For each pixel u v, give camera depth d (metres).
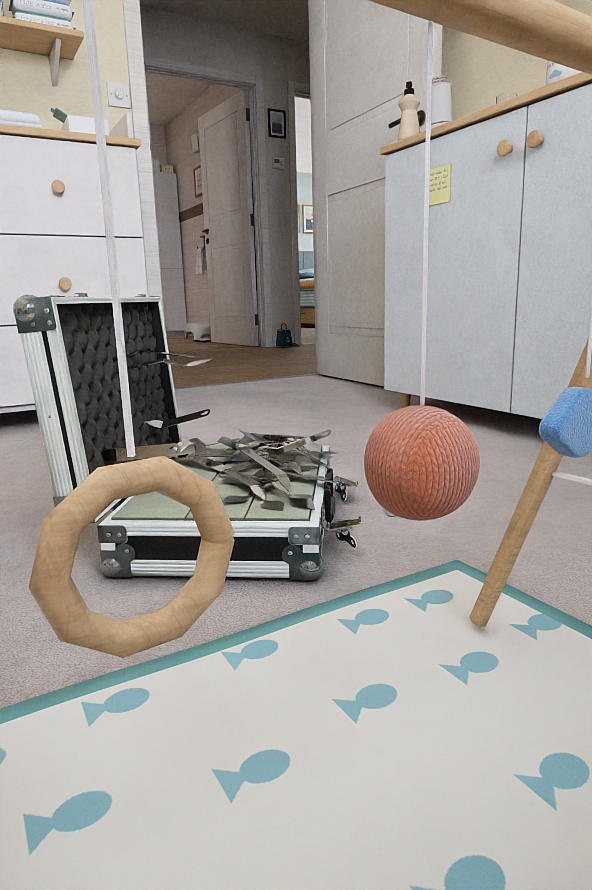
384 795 0.460
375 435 0.291
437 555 0.896
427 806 0.449
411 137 1.745
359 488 1.221
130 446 0.211
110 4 2.239
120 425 0.996
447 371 1.767
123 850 0.420
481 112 1.515
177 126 6.311
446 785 0.468
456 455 0.275
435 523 1.022
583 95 1.288
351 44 2.422
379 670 0.614
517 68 1.945
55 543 0.197
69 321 0.849
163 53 4.076
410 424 0.280
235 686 0.595
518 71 1.943
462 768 0.484
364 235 2.517
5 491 1.268
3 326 1.789
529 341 1.499
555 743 0.508
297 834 0.429
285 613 0.743
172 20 4.066
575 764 0.485
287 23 4.262
